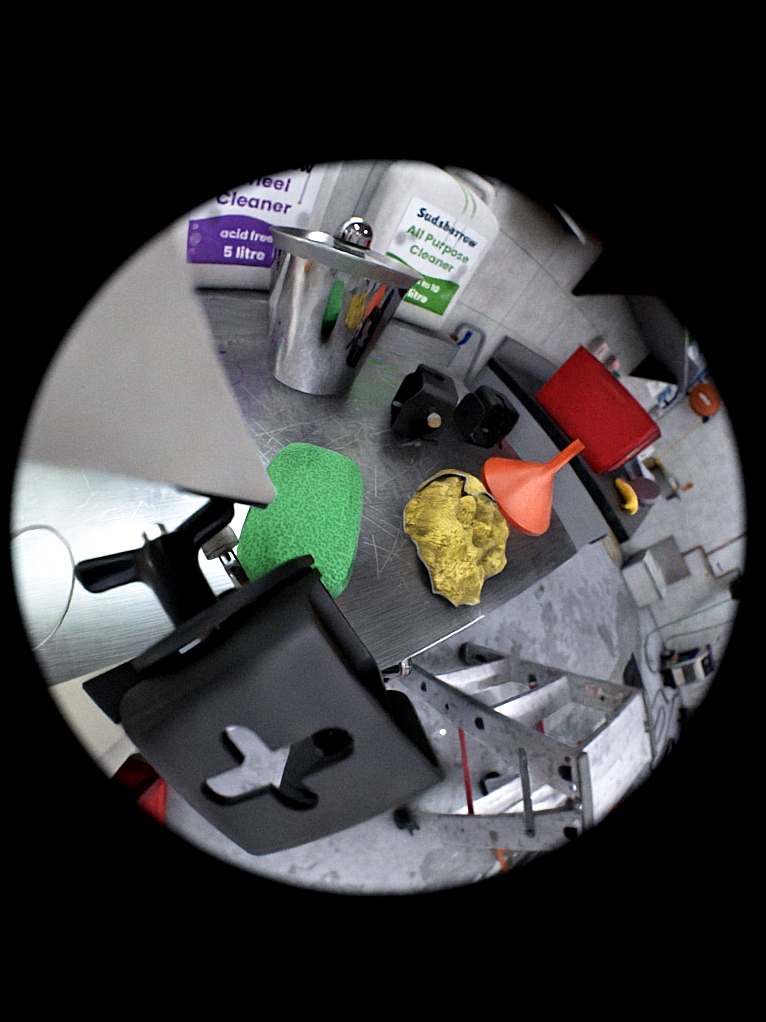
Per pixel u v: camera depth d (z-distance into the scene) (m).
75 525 0.117
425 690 0.768
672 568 2.116
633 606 2.173
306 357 0.219
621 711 0.415
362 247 0.164
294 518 0.143
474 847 0.690
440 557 0.203
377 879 0.537
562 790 0.302
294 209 0.183
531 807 0.336
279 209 0.176
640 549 2.453
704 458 1.667
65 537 0.111
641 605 2.152
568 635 1.528
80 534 0.117
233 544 0.084
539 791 0.459
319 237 0.193
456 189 0.194
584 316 0.625
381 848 0.619
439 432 0.279
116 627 0.108
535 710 0.581
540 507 0.284
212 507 0.058
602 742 0.351
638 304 0.533
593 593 1.903
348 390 0.296
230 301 0.234
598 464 0.555
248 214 0.167
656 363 0.892
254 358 0.264
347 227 0.148
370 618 0.174
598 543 2.398
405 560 0.208
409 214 0.224
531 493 0.280
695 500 1.826
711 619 1.686
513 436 0.714
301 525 0.143
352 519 0.160
